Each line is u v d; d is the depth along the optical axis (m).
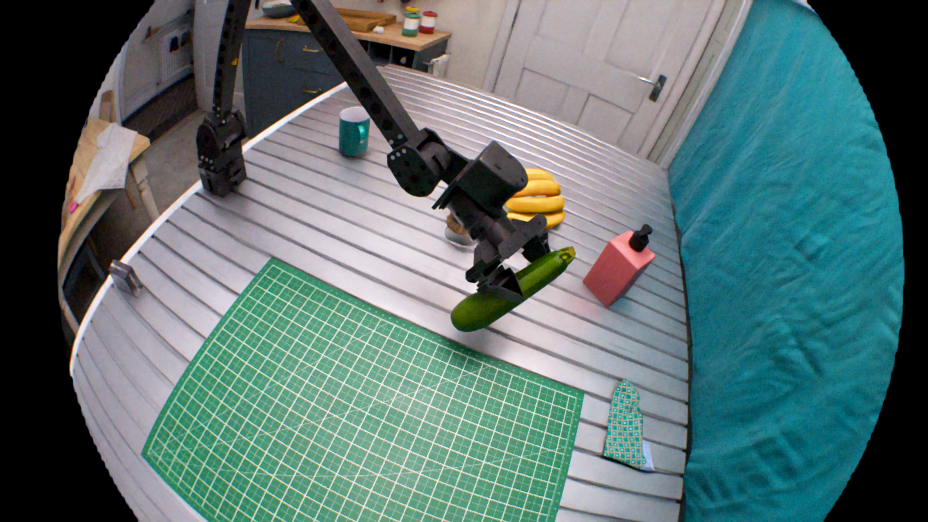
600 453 0.520
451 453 0.472
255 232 0.627
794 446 0.305
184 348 0.444
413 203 0.780
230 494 0.337
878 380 0.176
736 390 0.497
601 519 0.454
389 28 1.456
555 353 0.626
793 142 0.507
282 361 0.489
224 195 0.657
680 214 1.006
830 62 0.325
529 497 0.450
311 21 0.372
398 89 1.140
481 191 0.457
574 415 0.551
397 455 0.451
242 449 0.386
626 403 0.582
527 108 1.262
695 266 0.828
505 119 1.152
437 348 0.575
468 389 0.542
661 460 0.525
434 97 1.149
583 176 1.040
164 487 0.294
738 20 0.746
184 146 1.905
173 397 0.386
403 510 0.403
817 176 0.417
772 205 0.555
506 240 0.464
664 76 1.457
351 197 0.748
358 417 0.471
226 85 0.481
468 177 0.449
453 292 0.656
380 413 0.484
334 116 0.947
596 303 0.730
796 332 0.397
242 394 0.436
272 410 0.438
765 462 0.347
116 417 0.308
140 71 1.852
